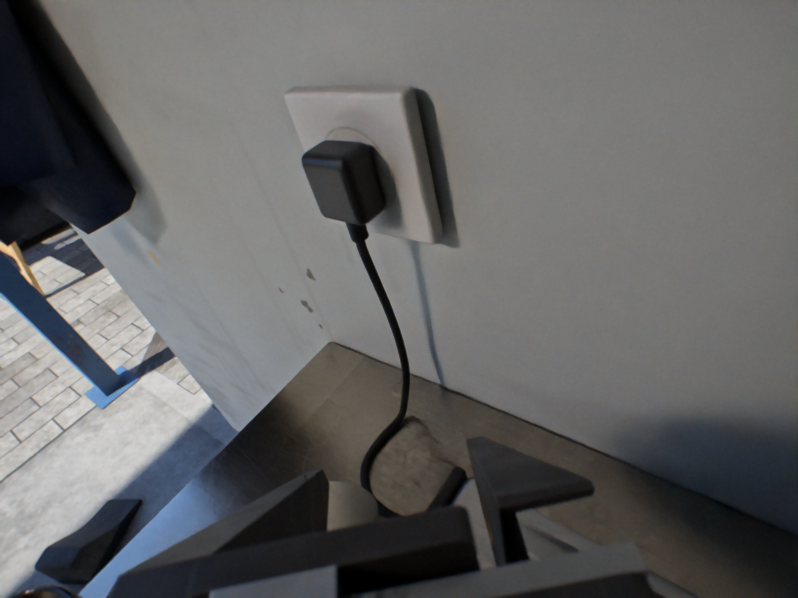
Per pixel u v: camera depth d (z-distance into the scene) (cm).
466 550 8.5
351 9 21.9
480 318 31.1
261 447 39.0
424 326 35.7
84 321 199.1
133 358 172.8
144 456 137.0
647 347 24.5
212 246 49.8
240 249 46.2
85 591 33.1
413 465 34.7
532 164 21.6
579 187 20.9
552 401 32.4
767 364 21.2
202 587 8.5
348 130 24.7
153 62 34.1
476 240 26.7
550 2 17.0
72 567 105.6
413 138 22.8
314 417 40.1
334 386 42.2
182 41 30.7
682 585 25.9
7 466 146.1
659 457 29.6
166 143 40.9
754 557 26.2
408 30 20.9
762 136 15.9
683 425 26.6
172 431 141.9
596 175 20.1
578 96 18.5
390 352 41.7
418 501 32.6
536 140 20.7
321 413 40.3
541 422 34.8
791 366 20.6
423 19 20.2
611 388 28.1
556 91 18.9
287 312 49.5
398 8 20.5
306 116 25.9
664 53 16.0
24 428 157.4
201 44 29.7
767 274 18.7
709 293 20.6
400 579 8.9
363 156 23.8
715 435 25.7
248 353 67.6
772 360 20.9
